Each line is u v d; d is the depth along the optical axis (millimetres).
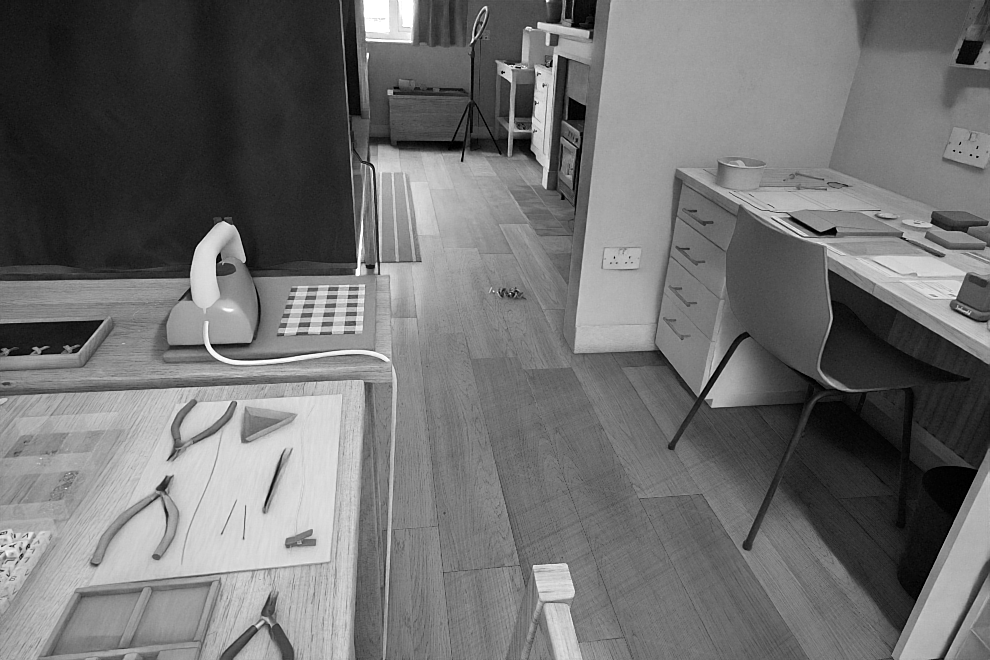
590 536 1709
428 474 1905
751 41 2166
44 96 1139
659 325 2570
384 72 6214
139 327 1042
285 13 1149
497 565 1608
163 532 650
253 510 681
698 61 2169
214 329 943
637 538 1710
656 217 2402
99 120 1157
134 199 1228
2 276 1301
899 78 2077
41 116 1153
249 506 686
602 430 2139
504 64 5863
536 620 449
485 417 2179
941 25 1920
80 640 540
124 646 529
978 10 1774
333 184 1282
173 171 1227
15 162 1193
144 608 567
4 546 616
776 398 2315
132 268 1280
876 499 1893
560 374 2454
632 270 2488
